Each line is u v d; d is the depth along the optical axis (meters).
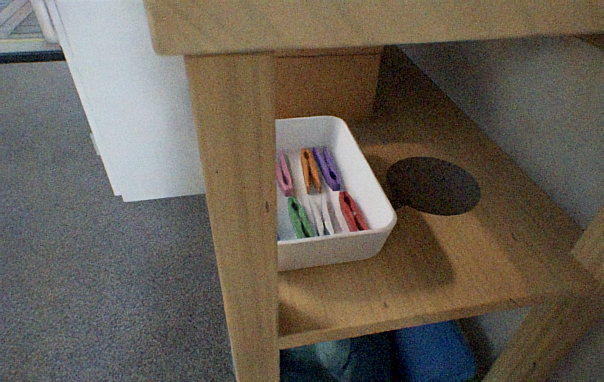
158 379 0.926
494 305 0.335
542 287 0.343
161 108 1.194
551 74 0.454
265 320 0.280
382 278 0.347
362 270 0.353
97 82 1.110
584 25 0.175
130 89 1.140
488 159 0.487
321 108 0.526
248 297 0.259
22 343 0.985
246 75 0.164
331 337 0.316
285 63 0.479
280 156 0.458
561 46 0.437
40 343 0.986
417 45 0.750
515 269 0.358
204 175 0.192
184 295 1.102
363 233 0.326
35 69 2.178
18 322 1.028
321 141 0.483
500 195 0.435
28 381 0.916
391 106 0.583
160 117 1.211
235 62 0.160
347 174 0.443
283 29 0.151
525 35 0.173
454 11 0.159
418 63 0.754
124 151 1.261
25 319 1.035
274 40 0.153
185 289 1.117
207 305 1.079
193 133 1.267
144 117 1.201
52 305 1.068
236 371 0.319
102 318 1.042
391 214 0.344
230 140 0.182
